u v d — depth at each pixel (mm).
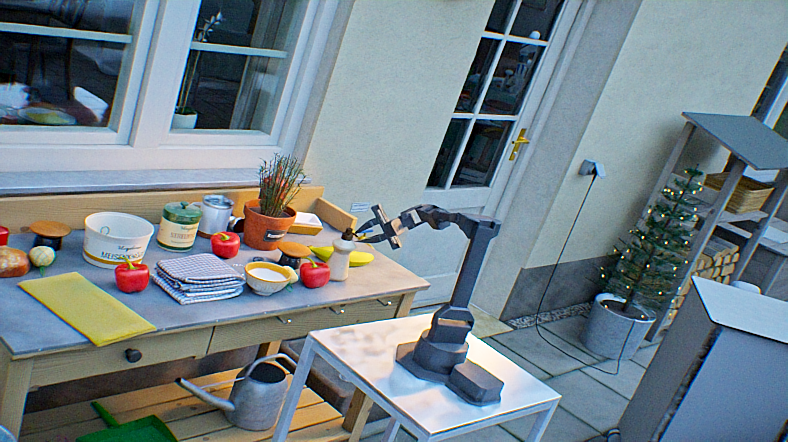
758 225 4961
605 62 3930
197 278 2066
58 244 2163
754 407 2952
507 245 4366
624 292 4756
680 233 4515
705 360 2921
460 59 3182
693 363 2929
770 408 2944
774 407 2940
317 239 2689
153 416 2537
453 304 2130
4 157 2279
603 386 4014
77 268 2107
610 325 4267
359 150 3069
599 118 4051
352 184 3136
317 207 2877
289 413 2278
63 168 2410
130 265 2052
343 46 2772
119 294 2037
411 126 3190
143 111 2487
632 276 4769
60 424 2453
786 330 2951
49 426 2433
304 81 2832
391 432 2642
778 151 4609
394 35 2897
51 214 2238
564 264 4569
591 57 3977
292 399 2257
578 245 4565
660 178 4559
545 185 4190
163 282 2106
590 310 4888
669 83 4329
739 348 2887
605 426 3659
